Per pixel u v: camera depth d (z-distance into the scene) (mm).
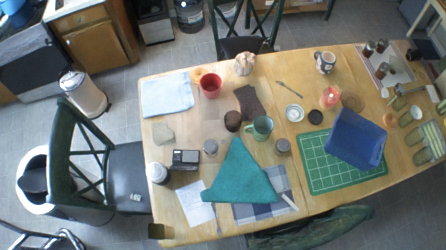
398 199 1819
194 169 1141
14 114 2164
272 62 1422
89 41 1819
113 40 1893
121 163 1501
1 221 931
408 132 1249
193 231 1075
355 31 2542
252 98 1297
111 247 1706
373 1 2792
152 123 1279
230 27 1658
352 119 1215
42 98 2149
